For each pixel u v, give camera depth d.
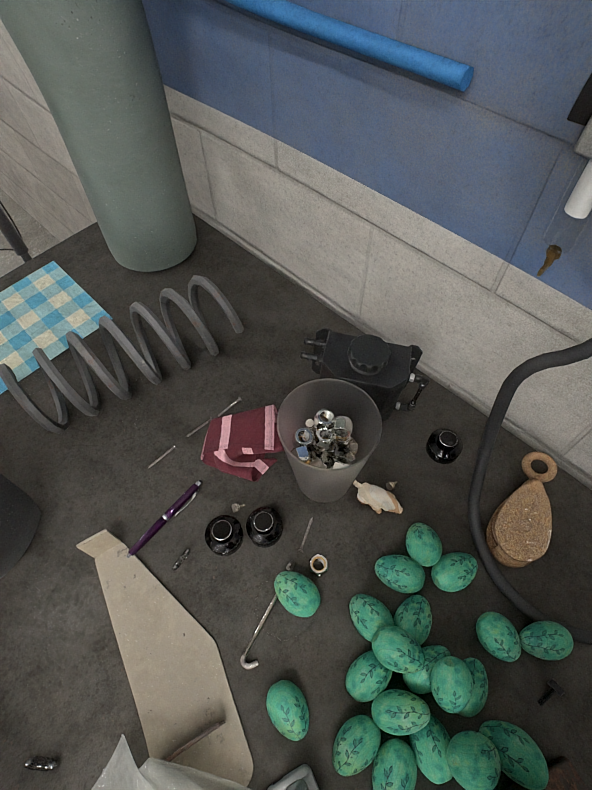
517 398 0.681
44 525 0.632
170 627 0.561
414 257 0.650
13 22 0.568
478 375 0.709
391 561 0.569
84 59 0.575
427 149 0.529
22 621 0.565
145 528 0.630
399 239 0.649
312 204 0.734
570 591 0.583
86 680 0.531
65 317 0.836
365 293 0.778
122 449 0.694
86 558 0.609
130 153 0.688
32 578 0.594
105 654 0.547
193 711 0.512
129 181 0.723
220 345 0.802
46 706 0.518
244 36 0.609
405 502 0.648
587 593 0.581
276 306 0.852
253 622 0.567
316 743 0.499
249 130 0.728
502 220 0.519
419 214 0.597
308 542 0.619
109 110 0.628
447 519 0.635
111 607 0.572
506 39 0.404
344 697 0.524
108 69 0.591
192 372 0.771
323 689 0.528
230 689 0.527
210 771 0.483
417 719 0.463
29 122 1.444
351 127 0.585
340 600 0.580
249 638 0.558
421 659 0.490
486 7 0.403
